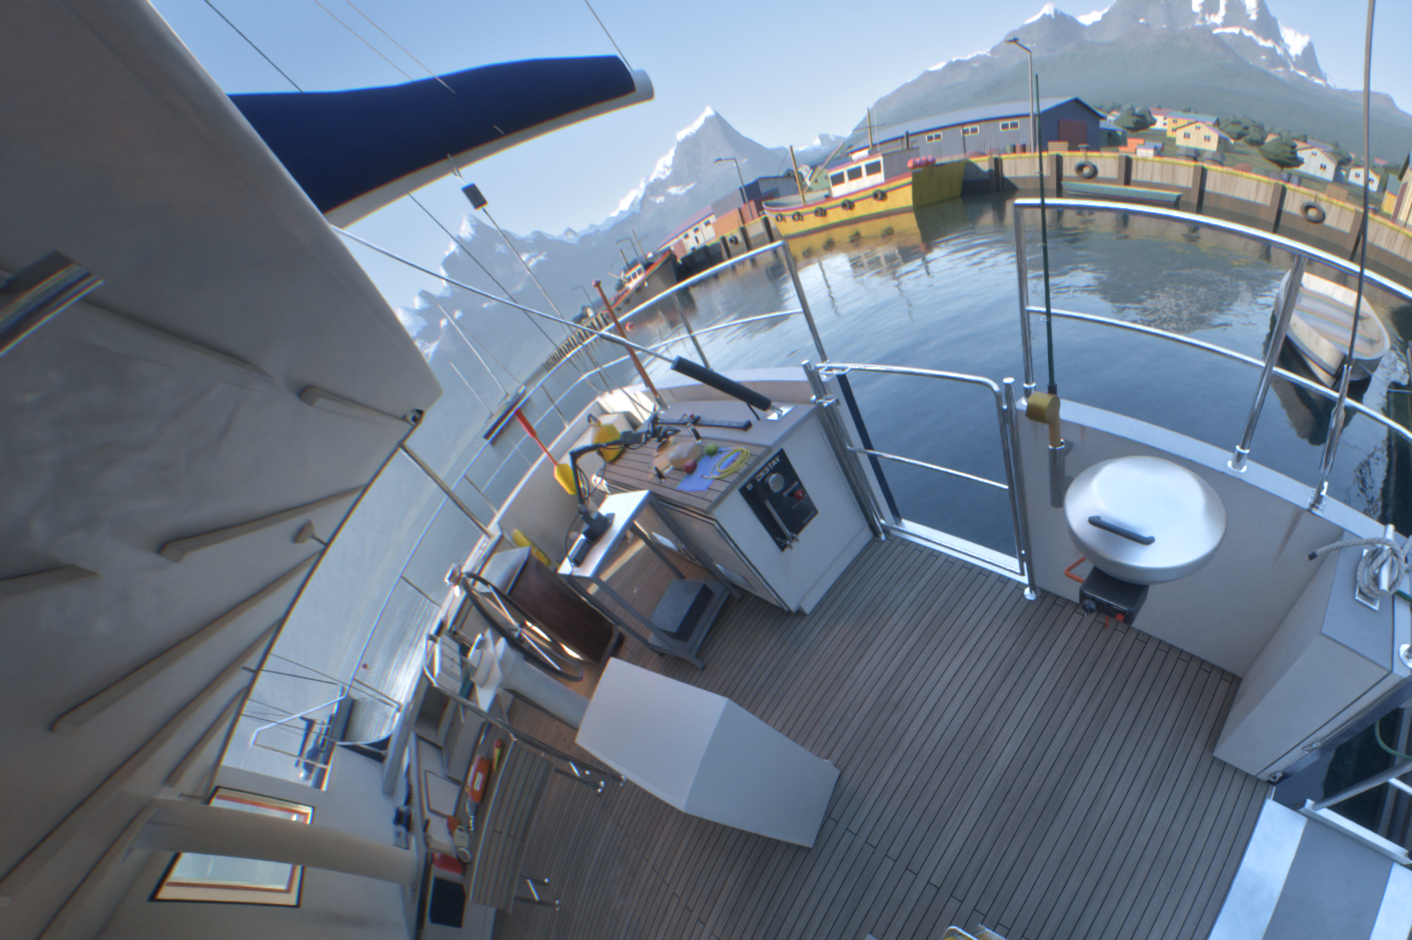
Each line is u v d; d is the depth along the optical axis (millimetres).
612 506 1313
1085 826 1766
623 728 1085
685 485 1337
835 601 2128
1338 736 1293
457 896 998
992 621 2073
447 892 905
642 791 1781
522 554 1175
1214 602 1651
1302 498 1112
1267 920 1633
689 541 1661
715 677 1993
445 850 965
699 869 1668
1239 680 1978
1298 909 1648
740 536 1503
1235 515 1256
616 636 2008
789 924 1612
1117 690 1957
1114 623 2069
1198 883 1691
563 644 1726
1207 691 1958
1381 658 947
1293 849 1725
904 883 1685
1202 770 1841
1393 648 962
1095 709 1928
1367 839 1669
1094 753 1864
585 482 1991
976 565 2186
